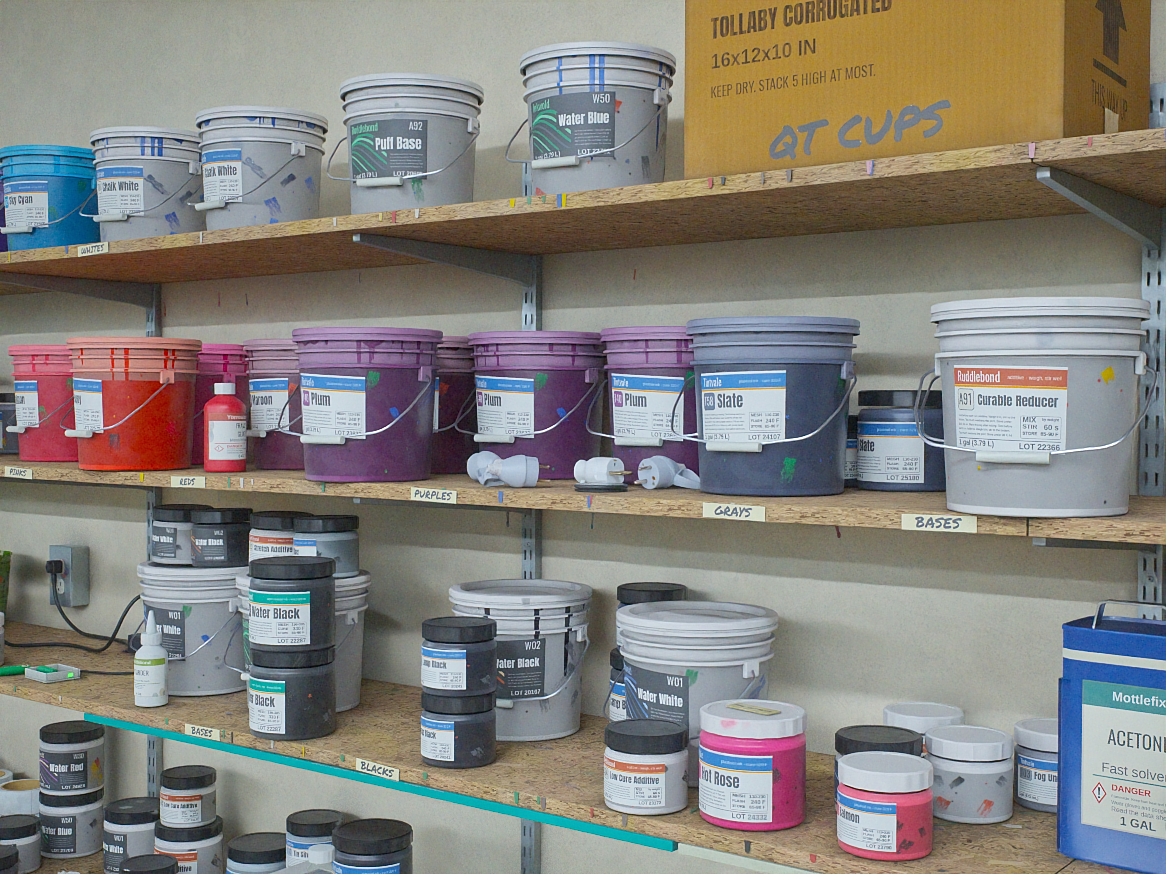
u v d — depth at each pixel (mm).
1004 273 1752
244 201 2156
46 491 2962
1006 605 1758
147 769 2752
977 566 1779
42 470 2274
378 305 2386
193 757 2693
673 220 1745
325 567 1969
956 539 1795
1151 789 1404
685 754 1624
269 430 2182
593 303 2123
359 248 2078
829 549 1899
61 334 2921
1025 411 1308
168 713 2126
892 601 1847
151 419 2161
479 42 2245
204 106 2642
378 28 2375
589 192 1627
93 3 2837
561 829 2175
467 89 1965
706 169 1556
